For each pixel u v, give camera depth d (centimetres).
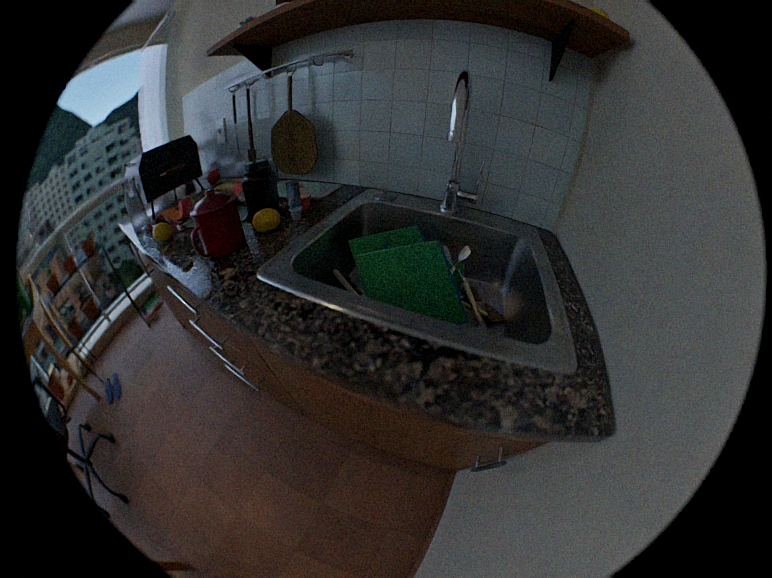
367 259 48.2
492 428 19.6
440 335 28.3
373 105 55.6
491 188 59.2
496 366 25.1
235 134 75.5
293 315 29.6
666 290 14.5
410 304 46.8
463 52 38.5
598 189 35.5
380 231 67.3
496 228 54.9
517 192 56.8
